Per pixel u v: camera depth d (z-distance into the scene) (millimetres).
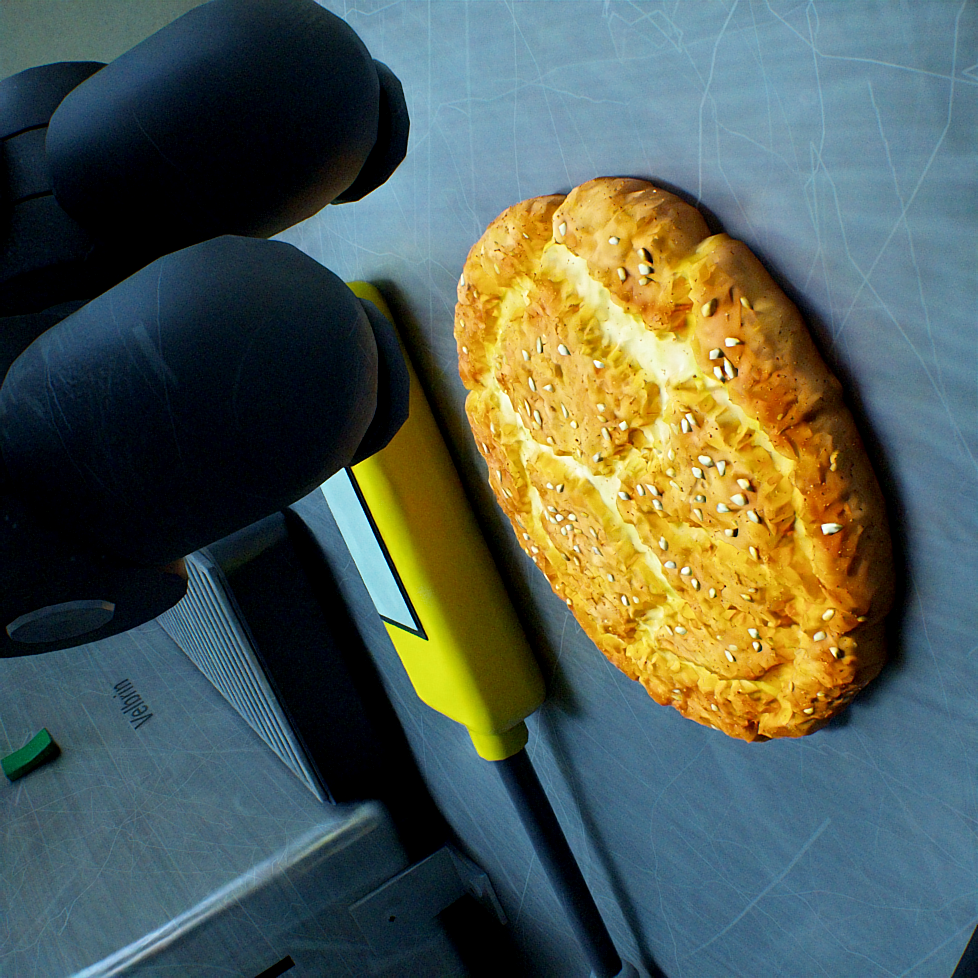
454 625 236
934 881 161
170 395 60
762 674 157
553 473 175
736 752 196
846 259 119
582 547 180
